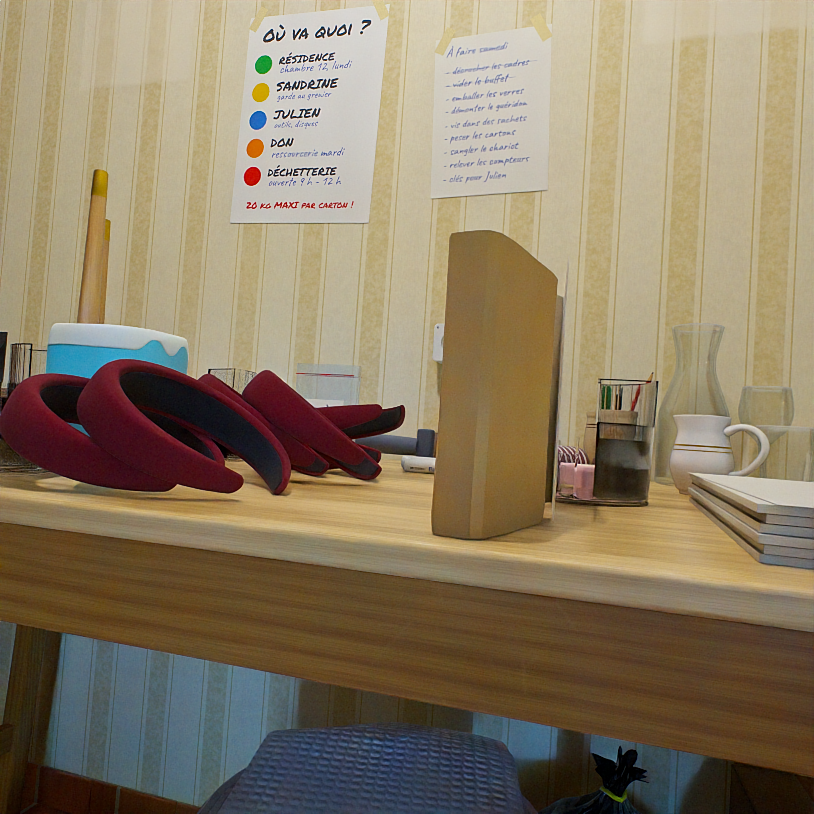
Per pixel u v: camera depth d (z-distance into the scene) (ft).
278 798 1.810
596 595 0.952
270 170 4.209
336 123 4.093
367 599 1.154
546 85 3.729
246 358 4.186
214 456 1.713
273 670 1.198
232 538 1.126
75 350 1.853
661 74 3.557
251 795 1.816
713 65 3.484
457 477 1.100
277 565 1.207
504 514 1.167
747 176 3.406
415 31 3.982
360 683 1.149
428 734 2.221
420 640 1.123
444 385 1.129
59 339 1.874
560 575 0.968
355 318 3.988
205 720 4.124
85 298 3.136
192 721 4.149
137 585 1.291
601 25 3.664
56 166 4.717
